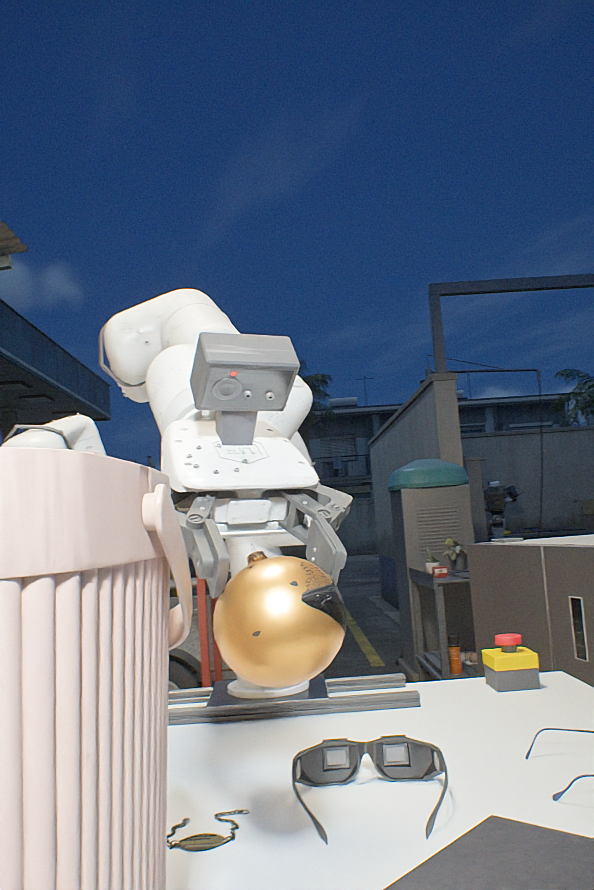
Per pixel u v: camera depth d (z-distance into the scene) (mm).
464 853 570
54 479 234
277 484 495
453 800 706
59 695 234
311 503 502
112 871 265
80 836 242
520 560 1769
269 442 542
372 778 783
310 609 409
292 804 724
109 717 261
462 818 662
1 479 222
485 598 1967
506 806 682
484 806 685
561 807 670
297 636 404
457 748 863
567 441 10623
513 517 10497
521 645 1783
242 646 408
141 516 304
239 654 412
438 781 760
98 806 255
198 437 530
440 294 6151
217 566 428
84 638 247
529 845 576
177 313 846
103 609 261
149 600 313
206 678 3067
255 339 508
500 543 2005
